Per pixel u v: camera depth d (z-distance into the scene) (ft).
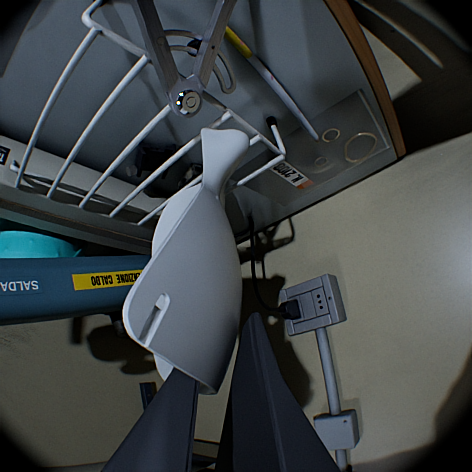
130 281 0.944
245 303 1.836
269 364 0.260
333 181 1.430
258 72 0.766
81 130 0.832
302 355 1.468
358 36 0.635
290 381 1.464
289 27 0.616
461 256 0.995
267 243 1.837
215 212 0.293
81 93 0.696
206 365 0.227
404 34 1.352
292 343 1.533
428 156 1.207
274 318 1.661
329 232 1.558
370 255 1.357
